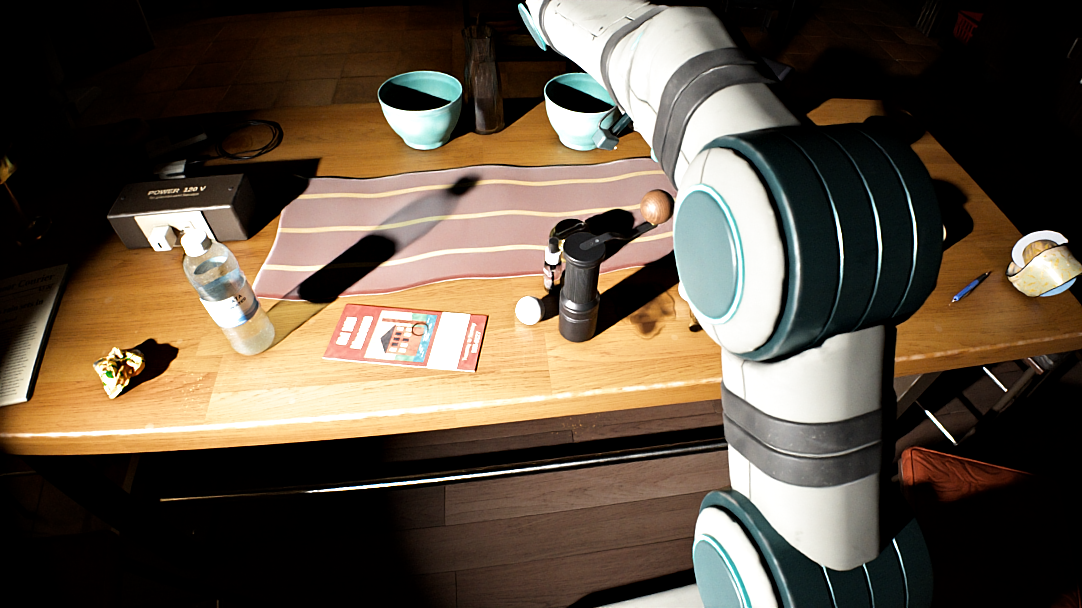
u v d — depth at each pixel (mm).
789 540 255
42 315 736
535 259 907
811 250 203
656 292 884
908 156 224
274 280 830
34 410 643
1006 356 905
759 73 275
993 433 1774
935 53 4087
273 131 1083
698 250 246
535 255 913
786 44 3838
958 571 872
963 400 1909
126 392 682
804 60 3684
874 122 1234
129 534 1120
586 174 1072
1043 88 3266
